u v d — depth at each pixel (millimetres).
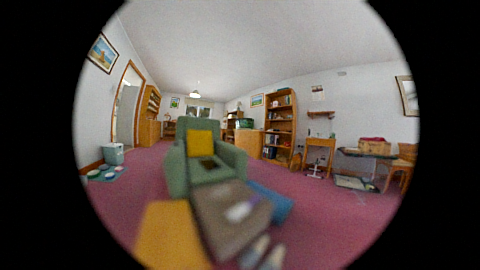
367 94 461
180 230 128
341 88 881
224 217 227
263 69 1707
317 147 1298
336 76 919
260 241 218
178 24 408
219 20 528
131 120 966
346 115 848
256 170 1467
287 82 1919
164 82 1841
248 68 1725
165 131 2520
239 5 341
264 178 1167
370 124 456
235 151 767
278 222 307
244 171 753
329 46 554
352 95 715
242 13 449
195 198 310
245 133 2506
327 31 360
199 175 494
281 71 1658
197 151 824
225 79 2265
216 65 1586
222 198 357
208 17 452
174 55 965
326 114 1189
